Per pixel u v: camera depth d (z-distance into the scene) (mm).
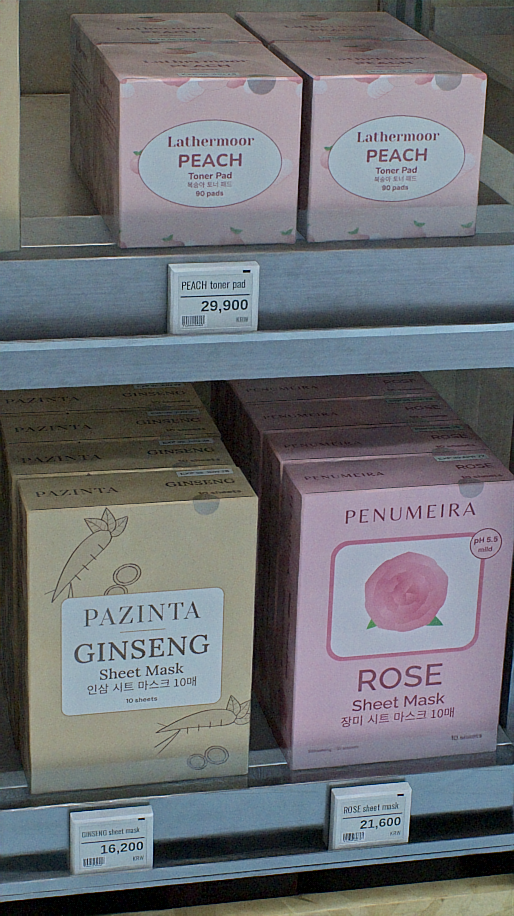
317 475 1153
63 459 1163
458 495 1150
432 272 1079
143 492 1122
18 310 1035
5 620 1240
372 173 1066
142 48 1095
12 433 1198
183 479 1141
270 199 1057
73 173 1194
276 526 1191
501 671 1200
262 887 1504
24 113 1339
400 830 1194
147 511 1108
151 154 1034
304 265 1061
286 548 1169
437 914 1216
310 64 1069
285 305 1067
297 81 1036
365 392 1284
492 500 1156
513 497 1159
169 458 1170
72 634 1126
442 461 1179
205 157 1041
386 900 1207
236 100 1033
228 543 1127
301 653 1164
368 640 1171
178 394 1269
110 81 1048
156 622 1135
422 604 1171
